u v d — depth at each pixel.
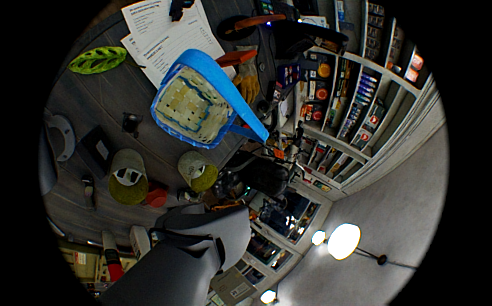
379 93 0.525
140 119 0.190
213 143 0.269
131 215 0.235
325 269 1.167
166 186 0.331
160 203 0.287
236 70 0.332
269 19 0.145
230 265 0.103
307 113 1.413
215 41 0.214
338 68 0.678
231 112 0.285
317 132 1.601
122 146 0.174
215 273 0.079
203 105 0.312
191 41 0.171
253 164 1.213
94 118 0.086
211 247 0.091
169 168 0.318
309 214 3.529
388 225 0.467
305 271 1.728
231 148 0.520
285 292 1.437
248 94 0.401
